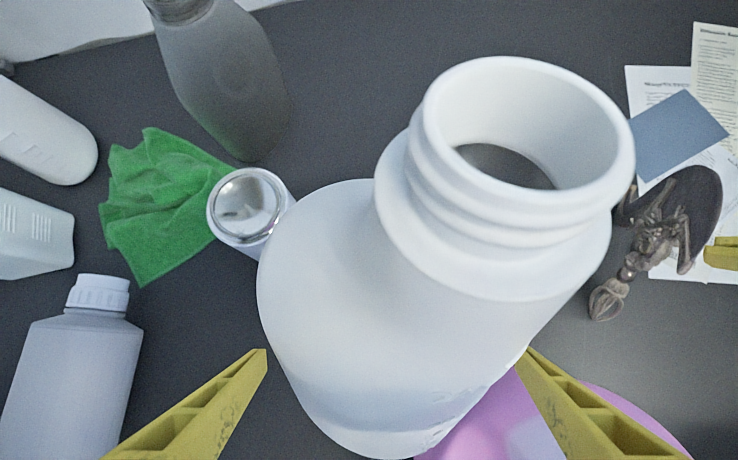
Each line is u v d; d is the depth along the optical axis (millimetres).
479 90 54
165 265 460
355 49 528
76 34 547
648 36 502
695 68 483
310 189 476
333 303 85
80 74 548
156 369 430
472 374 75
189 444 69
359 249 76
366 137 490
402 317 65
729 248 73
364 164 480
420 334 66
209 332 437
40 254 423
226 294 448
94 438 350
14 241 393
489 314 52
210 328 438
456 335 60
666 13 509
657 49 496
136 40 558
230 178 298
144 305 451
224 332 436
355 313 80
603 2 521
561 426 77
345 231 90
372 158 482
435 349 68
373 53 524
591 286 422
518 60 51
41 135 423
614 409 72
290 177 482
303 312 93
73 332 352
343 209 101
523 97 55
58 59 558
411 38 526
